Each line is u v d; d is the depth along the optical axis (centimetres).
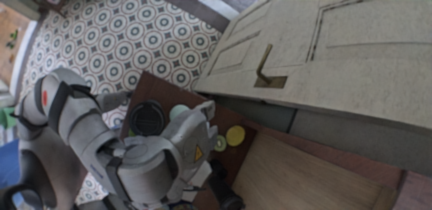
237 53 81.0
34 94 7.6
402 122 12.7
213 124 55.2
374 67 19.2
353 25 25.5
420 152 14.4
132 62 104.3
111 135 13.2
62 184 14.8
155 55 113.1
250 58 63.6
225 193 46.7
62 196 13.7
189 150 18.0
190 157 18.2
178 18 115.6
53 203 10.7
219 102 120.3
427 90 9.0
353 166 11.6
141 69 109.3
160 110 30.5
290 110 57.9
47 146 13.0
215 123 55.5
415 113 10.8
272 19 62.1
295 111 55.5
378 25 19.2
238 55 78.4
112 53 93.7
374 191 20.6
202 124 21.5
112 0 80.5
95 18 76.8
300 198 36.5
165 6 107.1
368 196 21.3
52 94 8.3
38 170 9.3
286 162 46.6
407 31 12.6
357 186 24.9
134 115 26.7
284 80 39.8
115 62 96.7
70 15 60.0
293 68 38.9
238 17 119.4
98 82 91.4
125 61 101.0
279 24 54.8
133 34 99.6
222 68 92.2
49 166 12.4
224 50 108.3
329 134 40.2
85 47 78.5
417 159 14.7
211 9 128.1
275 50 49.9
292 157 45.5
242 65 70.1
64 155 17.7
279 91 40.3
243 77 61.6
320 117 45.2
